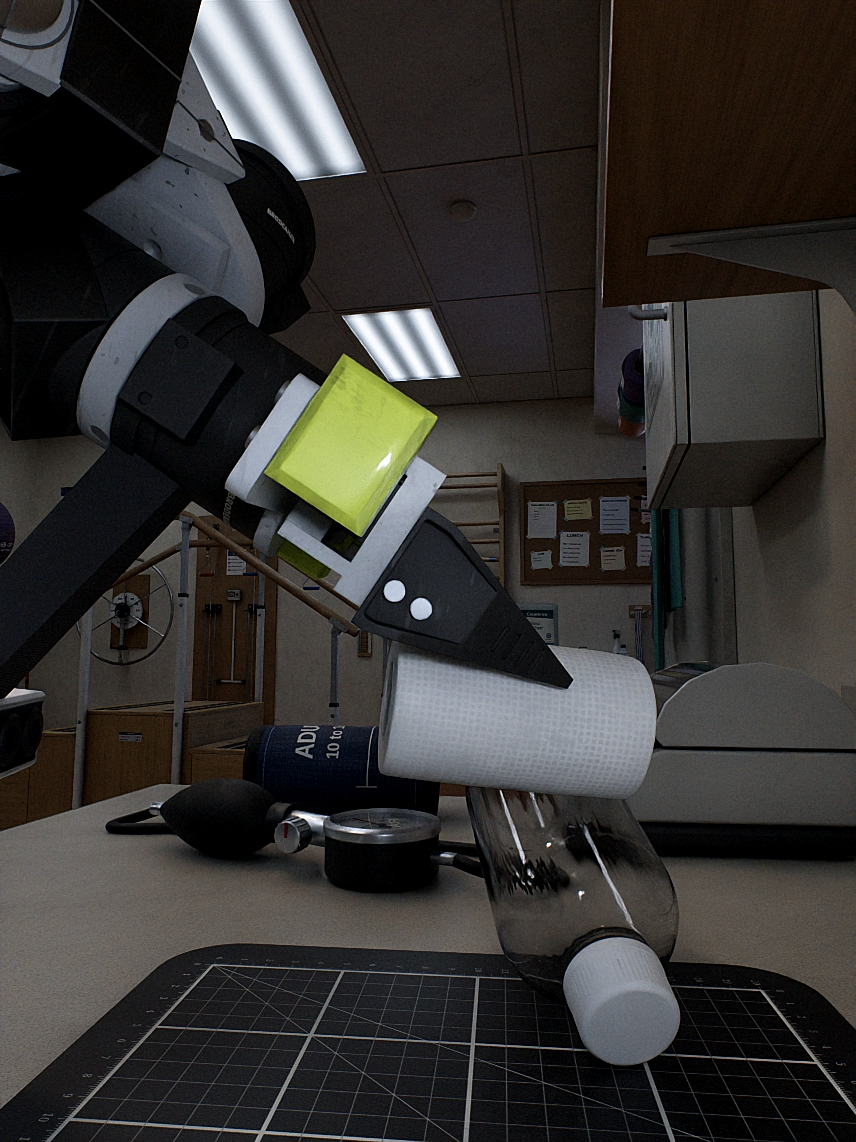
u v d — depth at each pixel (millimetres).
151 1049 233
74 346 209
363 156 3141
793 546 837
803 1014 258
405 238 3766
